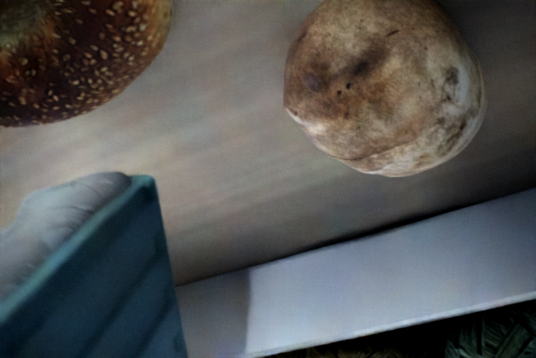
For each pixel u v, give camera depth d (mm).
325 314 312
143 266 83
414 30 194
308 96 205
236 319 339
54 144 296
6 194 328
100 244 72
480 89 208
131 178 87
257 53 247
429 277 291
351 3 200
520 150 272
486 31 228
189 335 351
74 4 204
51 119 242
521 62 237
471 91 203
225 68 254
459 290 280
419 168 215
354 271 315
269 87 259
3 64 223
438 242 297
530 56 234
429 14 199
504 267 274
